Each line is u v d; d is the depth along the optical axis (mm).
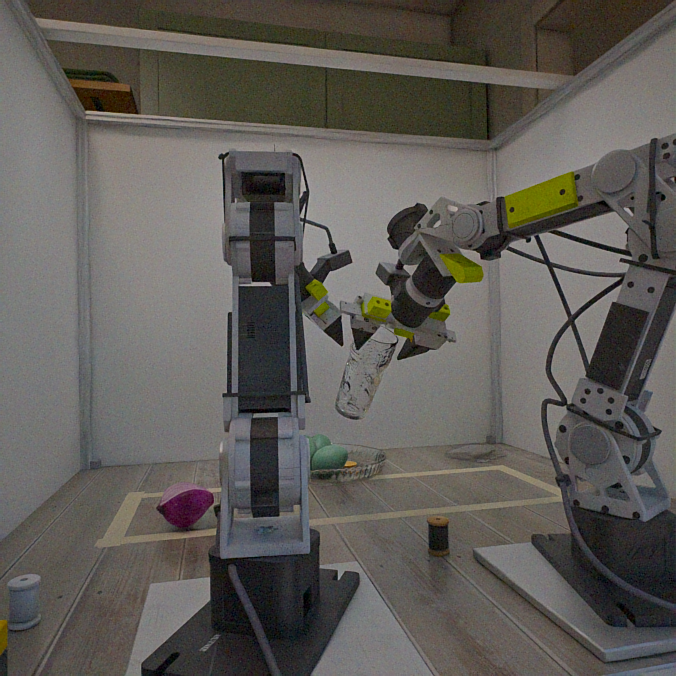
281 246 531
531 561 628
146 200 1262
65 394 1095
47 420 975
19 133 856
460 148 1442
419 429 1404
